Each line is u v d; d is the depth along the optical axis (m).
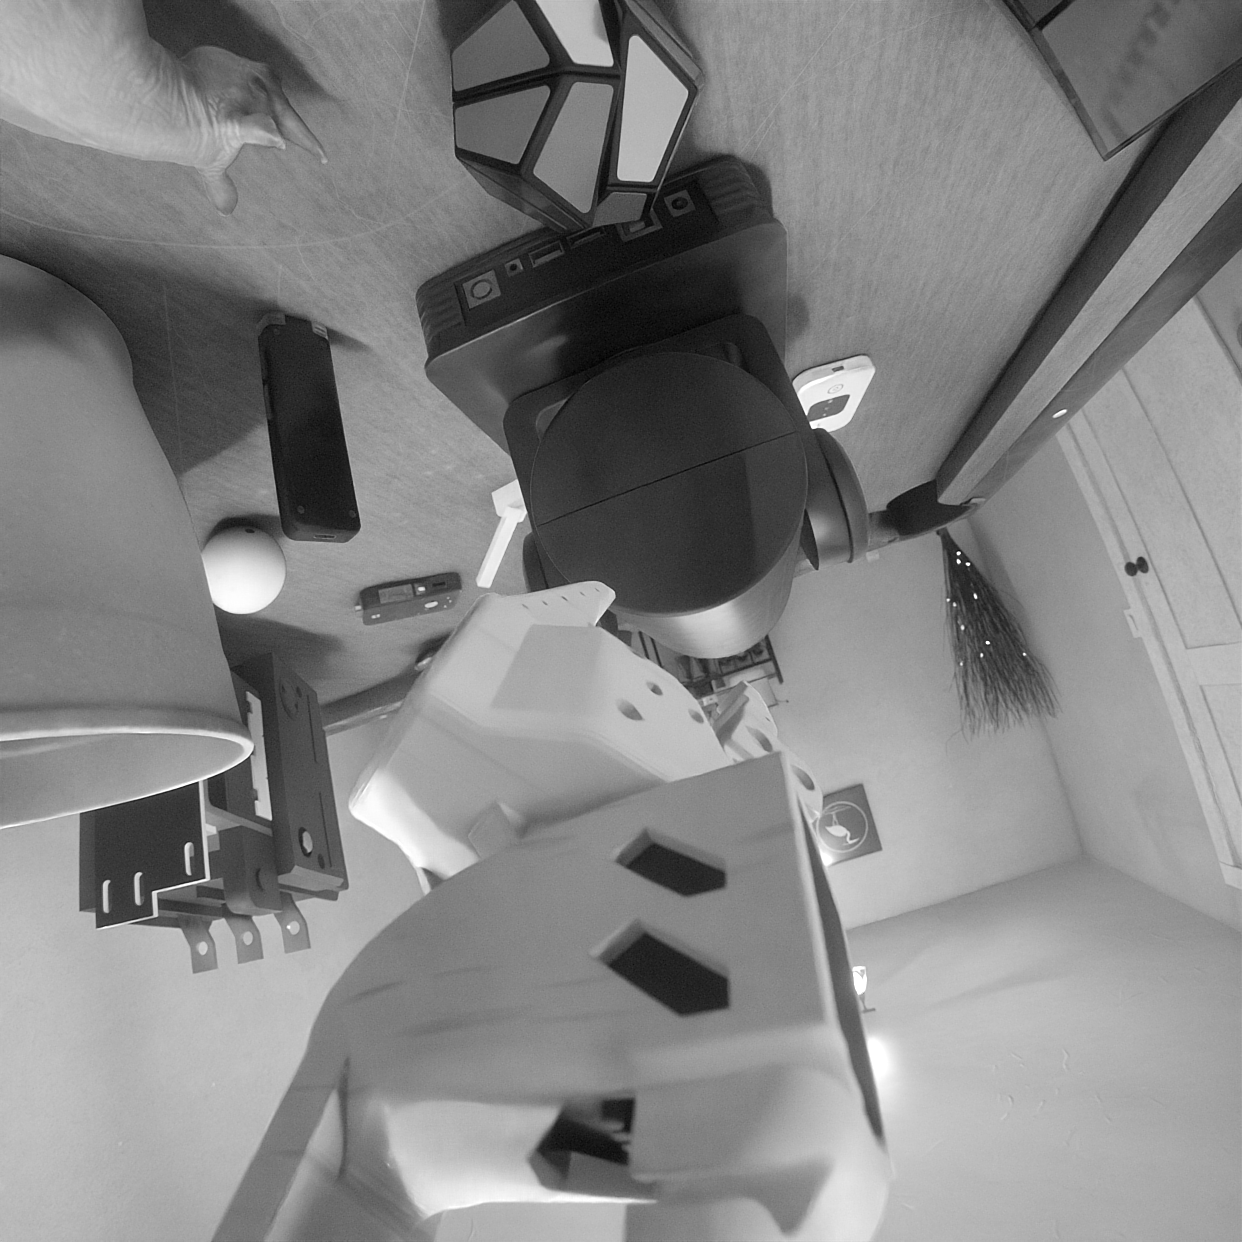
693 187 0.229
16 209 0.158
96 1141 1.390
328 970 2.460
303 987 2.298
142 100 0.107
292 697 0.598
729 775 0.078
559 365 0.267
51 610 0.134
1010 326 0.426
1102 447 2.044
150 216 0.179
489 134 0.146
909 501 0.896
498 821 0.092
